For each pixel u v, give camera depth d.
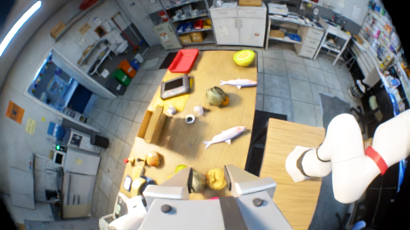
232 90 0.708
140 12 2.124
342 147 0.134
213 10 1.511
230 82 0.720
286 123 0.518
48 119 1.051
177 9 1.903
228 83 0.726
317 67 1.406
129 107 2.302
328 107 1.106
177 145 0.660
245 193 0.061
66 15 0.794
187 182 0.092
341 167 0.122
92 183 1.694
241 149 0.550
